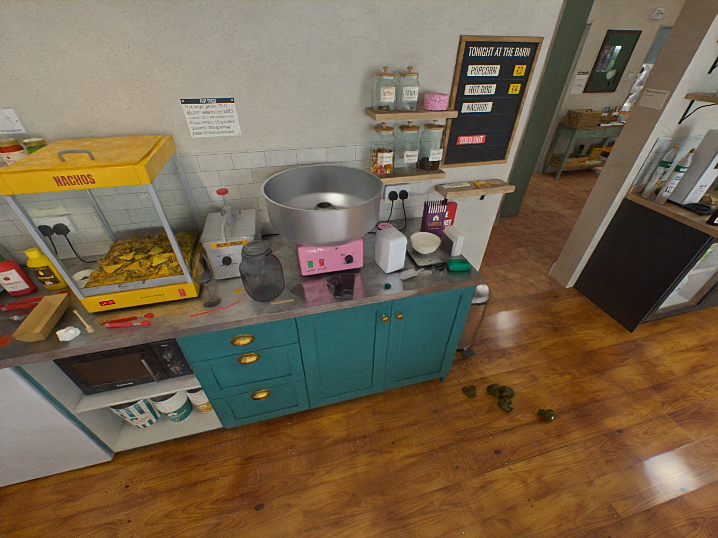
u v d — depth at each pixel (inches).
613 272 96.31
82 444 57.05
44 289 52.06
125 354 51.08
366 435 68.64
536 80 62.69
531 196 175.63
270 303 50.01
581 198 174.30
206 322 46.51
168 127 51.28
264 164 58.44
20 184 35.19
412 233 68.62
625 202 89.92
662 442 68.12
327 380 64.86
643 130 80.20
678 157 85.80
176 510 57.31
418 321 60.93
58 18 40.88
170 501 58.41
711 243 74.81
